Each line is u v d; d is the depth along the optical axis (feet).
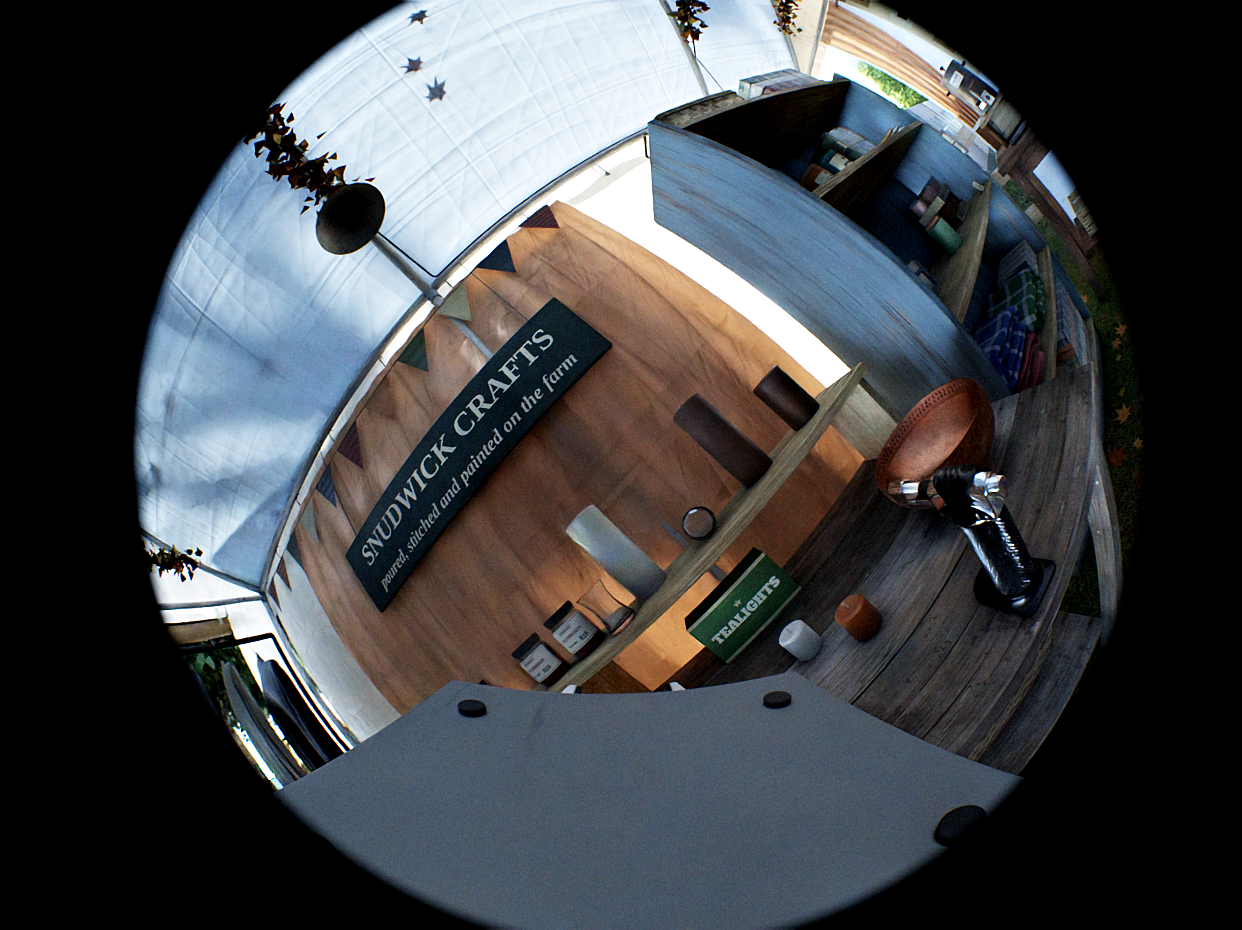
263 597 2.853
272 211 1.328
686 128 1.722
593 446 2.849
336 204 1.486
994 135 1.277
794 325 3.039
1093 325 1.254
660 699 0.208
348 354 3.021
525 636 2.659
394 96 1.447
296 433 2.876
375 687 2.704
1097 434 0.376
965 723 0.361
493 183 3.013
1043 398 0.717
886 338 1.956
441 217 2.901
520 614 2.667
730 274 3.165
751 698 0.193
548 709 0.186
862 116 2.397
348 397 3.182
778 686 0.206
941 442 1.274
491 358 2.894
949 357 1.555
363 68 0.869
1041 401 0.726
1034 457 0.678
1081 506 0.363
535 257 3.189
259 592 2.842
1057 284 1.484
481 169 2.795
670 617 2.566
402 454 2.992
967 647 0.553
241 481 2.337
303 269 2.045
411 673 2.618
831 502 2.633
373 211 1.825
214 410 1.706
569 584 2.666
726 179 1.852
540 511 2.827
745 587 1.854
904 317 1.678
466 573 2.765
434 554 2.776
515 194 3.287
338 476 3.004
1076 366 1.368
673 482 2.754
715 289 3.144
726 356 2.896
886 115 2.099
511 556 2.774
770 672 1.379
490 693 0.199
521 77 2.122
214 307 1.247
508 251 3.165
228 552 2.297
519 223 3.508
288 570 3.016
